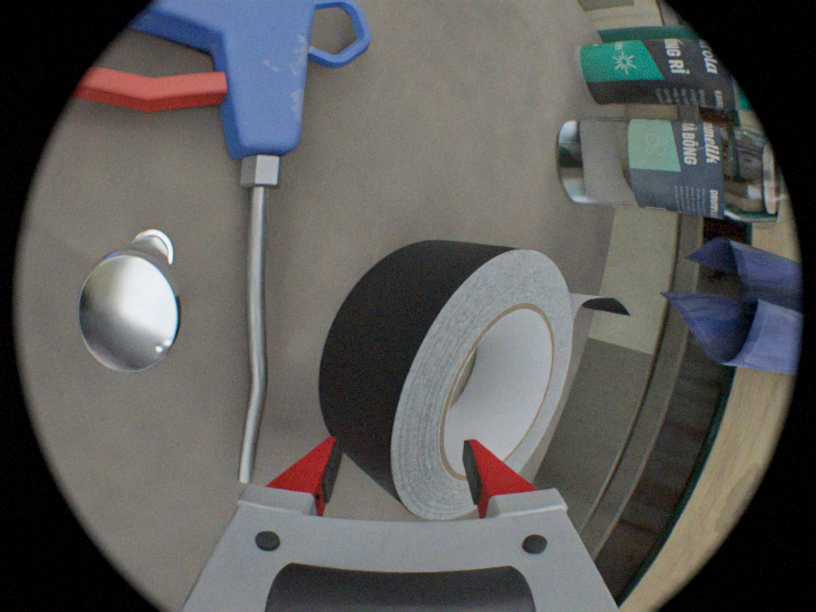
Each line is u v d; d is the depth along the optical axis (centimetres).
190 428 10.8
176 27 6.4
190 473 10.9
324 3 9.3
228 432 11.9
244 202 10.9
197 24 6.5
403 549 6.7
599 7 54.4
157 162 8.6
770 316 13.9
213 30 6.9
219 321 11.1
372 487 17.4
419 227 16.2
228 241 10.9
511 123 19.3
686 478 34.1
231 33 7.2
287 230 12.2
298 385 13.6
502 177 19.5
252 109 8.4
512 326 17.8
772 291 15.9
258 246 10.3
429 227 16.6
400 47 13.3
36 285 6.2
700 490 19.8
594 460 40.1
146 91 6.4
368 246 14.6
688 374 40.3
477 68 16.6
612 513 35.0
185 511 10.7
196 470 11.1
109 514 8.2
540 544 6.3
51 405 6.8
